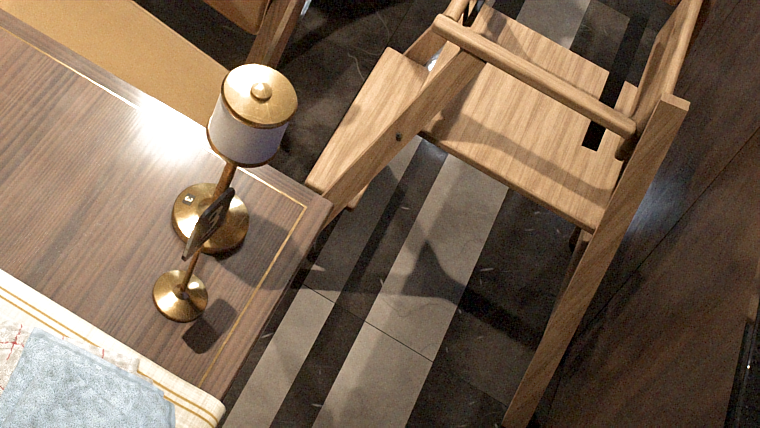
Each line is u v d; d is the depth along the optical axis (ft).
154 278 4.621
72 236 4.651
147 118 5.121
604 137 6.926
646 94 6.229
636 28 5.939
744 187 5.763
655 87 6.086
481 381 7.579
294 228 4.941
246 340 4.548
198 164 5.030
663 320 5.894
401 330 7.675
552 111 6.957
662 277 6.325
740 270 5.180
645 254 6.936
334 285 7.768
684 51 6.115
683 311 5.657
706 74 7.906
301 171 8.311
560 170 6.668
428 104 6.403
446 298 7.924
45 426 3.906
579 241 7.743
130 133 5.046
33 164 4.821
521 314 7.994
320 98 8.798
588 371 6.780
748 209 5.523
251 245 4.833
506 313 7.968
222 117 4.308
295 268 4.815
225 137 4.334
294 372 7.286
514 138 6.739
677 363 5.338
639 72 9.882
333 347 7.468
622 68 5.952
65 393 3.979
